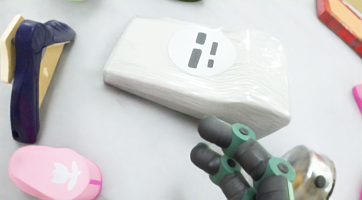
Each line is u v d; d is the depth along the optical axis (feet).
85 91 0.582
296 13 1.178
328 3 1.273
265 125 0.557
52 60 0.550
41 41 0.410
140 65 0.553
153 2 0.835
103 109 0.574
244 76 0.539
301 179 0.427
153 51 0.596
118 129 0.560
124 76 0.545
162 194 0.510
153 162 0.544
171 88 0.535
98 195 0.465
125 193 0.486
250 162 0.261
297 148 0.534
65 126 0.520
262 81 0.531
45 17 0.661
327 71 0.983
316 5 1.392
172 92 0.545
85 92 0.581
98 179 0.436
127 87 0.589
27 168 0.307
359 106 0.936
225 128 0.294
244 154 0.270
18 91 0.386
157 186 0.516
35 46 0.387
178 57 0.581
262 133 0.599
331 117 0.825
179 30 0.647
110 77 0.569
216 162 0.302
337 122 0.824
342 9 1.394
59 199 0.296
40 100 0.512
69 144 0.502
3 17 0.610
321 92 0.881
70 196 0.306
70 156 0.337
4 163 0.419
